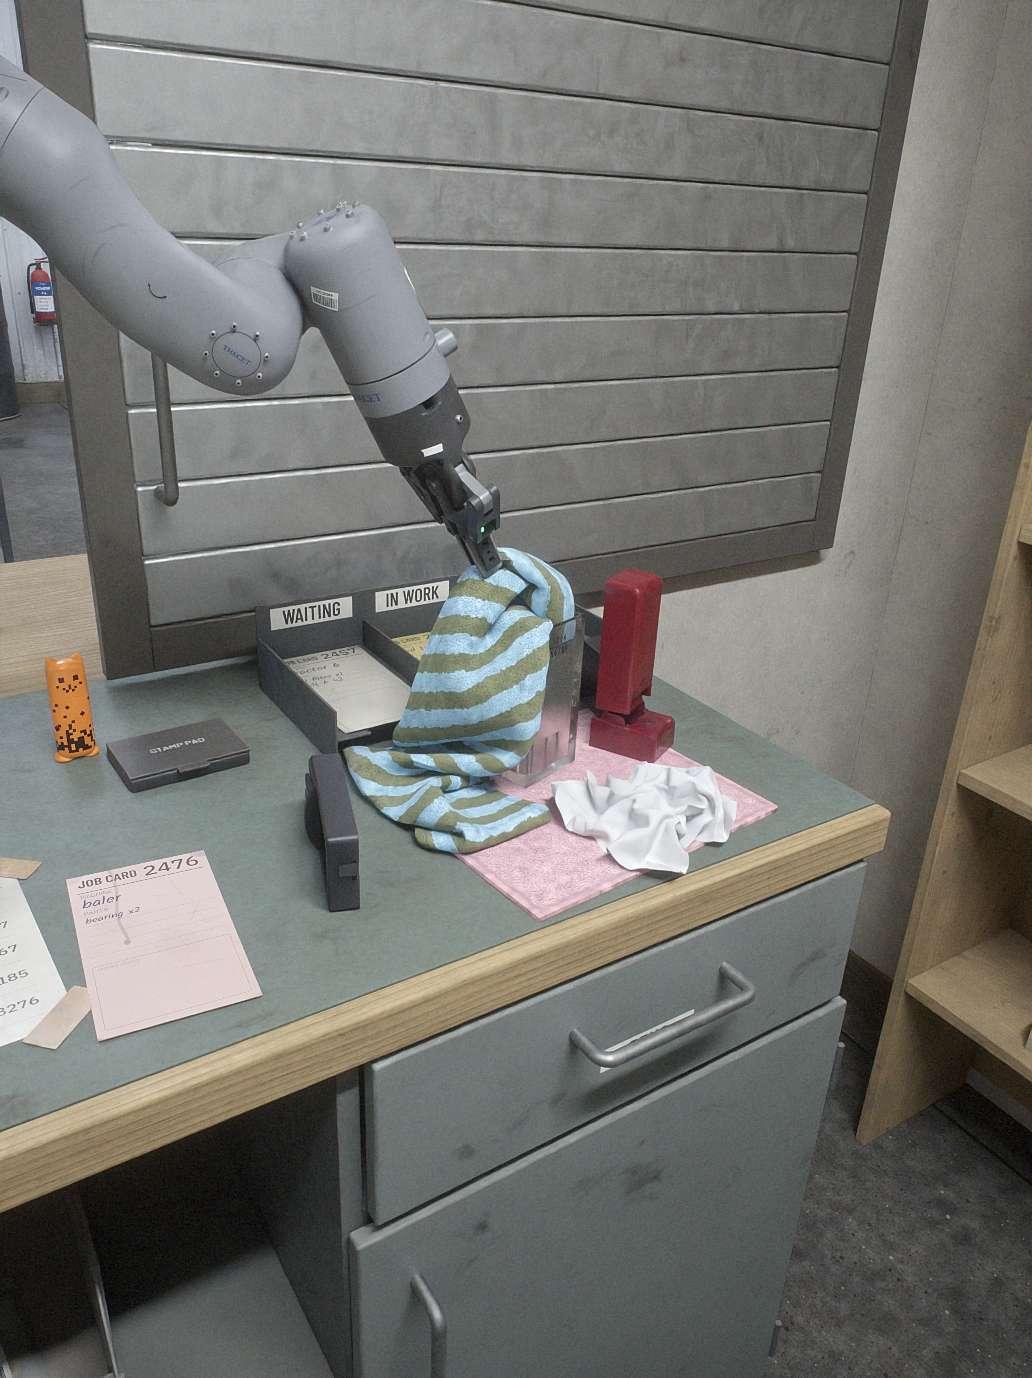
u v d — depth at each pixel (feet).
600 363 4.336
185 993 2.330
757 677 5.825
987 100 5.131
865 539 5.889
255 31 3.192
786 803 3.212
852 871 3.197
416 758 3.070
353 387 2.545
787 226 4.604
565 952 2.594
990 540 5.574
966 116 5.094
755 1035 3.246
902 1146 5.943
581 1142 2.945
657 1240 3.394
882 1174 5.762
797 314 4.839
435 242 3.769
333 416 3.789
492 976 2.480
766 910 3.017
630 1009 2.834
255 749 3.371
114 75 3.037
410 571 4.212
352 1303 2.721
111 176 2.156
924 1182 5.727
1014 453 5.367
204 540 3.701
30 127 2.124
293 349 2.330
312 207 3.477
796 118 4.420
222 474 3.650
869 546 5.932
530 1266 3.040
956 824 5.111
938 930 5.432
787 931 3.121
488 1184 2.783
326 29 3.298
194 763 3.162
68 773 3.182
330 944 2.513
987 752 5.011
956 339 5.515
